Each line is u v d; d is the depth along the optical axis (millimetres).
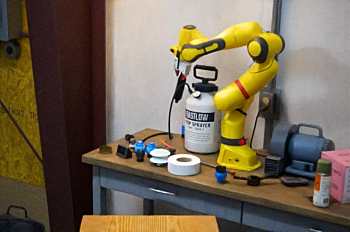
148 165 3001
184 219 2253
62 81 3415
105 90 3622
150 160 2996
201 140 3161
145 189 3013
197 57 2966
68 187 3485
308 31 3047
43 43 3231
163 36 3488
